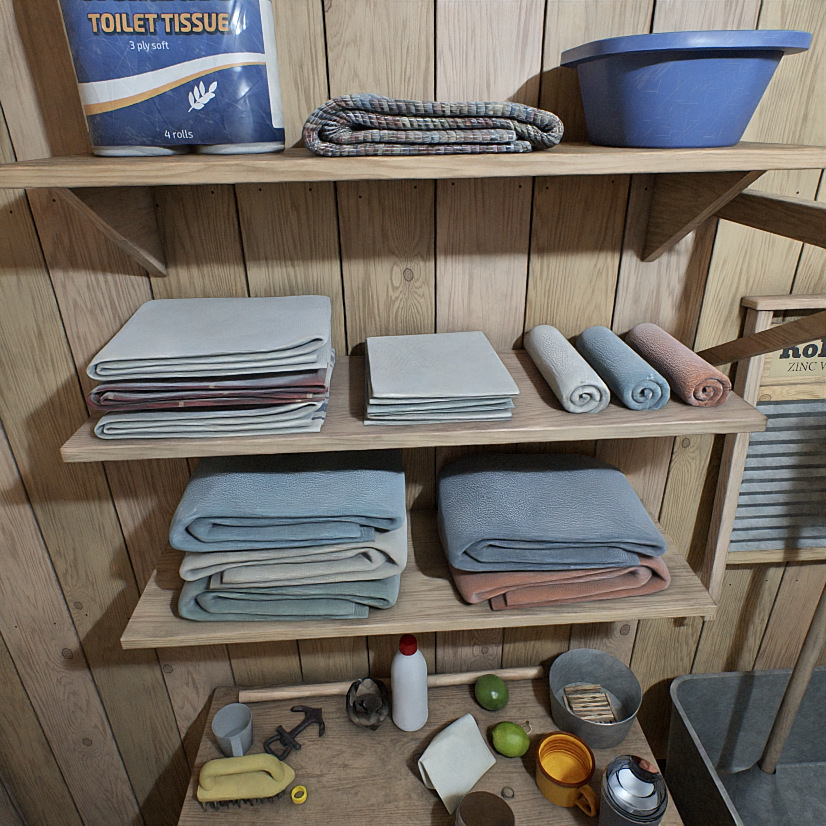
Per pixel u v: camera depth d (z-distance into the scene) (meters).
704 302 0.941
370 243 0.871
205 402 0.689
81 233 0.842
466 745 1.060
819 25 0.783
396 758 1.098
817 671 1.231
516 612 0.852
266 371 0.679
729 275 0.924
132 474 1.015
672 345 0.822
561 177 0.847
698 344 0.972
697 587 0.890
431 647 1.234
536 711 1.180
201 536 0.776
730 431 0.730
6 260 0.853
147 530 1.067
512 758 1.094
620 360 0.783
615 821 0.873
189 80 0.637
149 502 1.042
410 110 0.580
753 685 1.236
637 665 1.294
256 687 1.241
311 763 1.093
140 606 0.875
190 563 0.799
